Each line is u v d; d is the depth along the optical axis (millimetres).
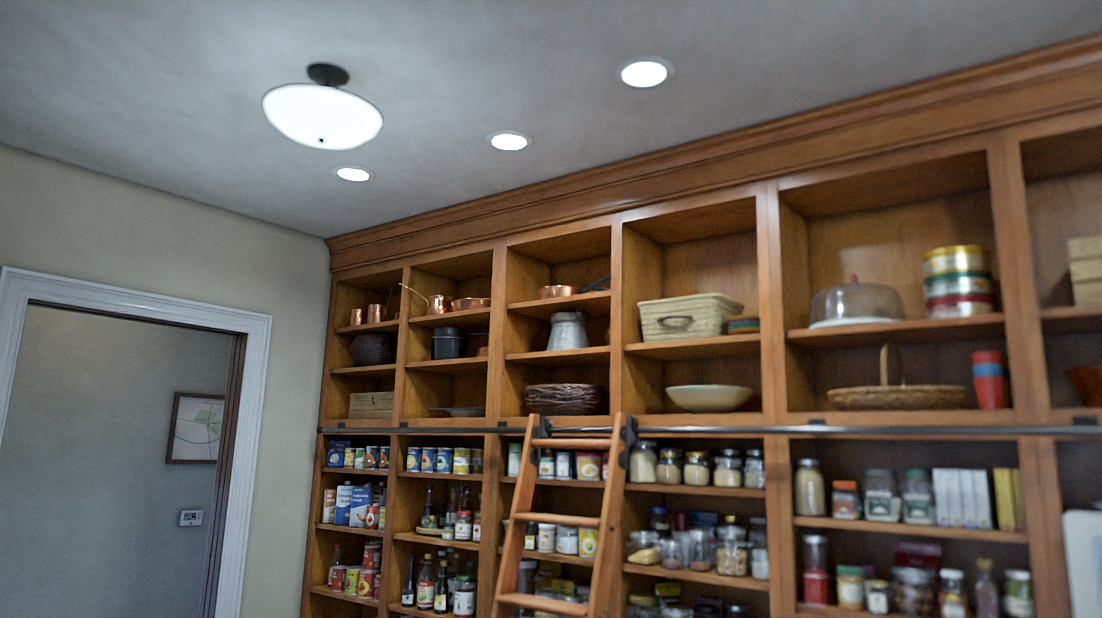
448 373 3672
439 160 2825
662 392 2945
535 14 1872
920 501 2027
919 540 2297
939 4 1787
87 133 2667
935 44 1957
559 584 2899
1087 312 1861
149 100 2398
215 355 4616
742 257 2855
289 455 3625
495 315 3126
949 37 1923
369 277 3801
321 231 3789
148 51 2099
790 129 2398
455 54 2071
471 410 3183
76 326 4002
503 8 1851
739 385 2764
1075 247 1922
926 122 2154
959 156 2120
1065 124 1948
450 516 3245
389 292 4148
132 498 4136
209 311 3356
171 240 3270
